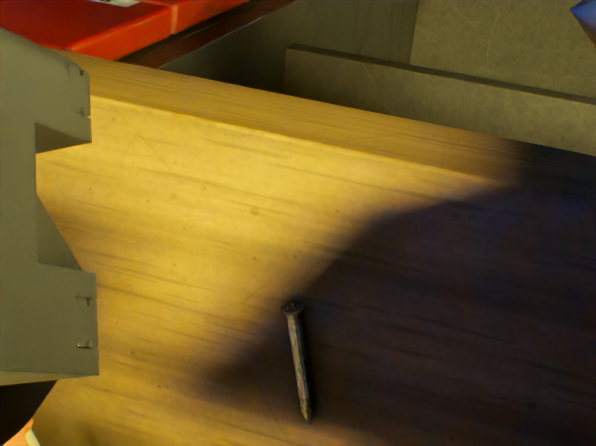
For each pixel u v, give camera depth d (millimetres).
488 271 317
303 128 334
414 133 339
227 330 355
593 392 318
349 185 323
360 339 339
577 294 310
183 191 343
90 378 380
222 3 703
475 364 328
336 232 330
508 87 734
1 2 609
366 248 328
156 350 367
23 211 109
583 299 310
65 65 120
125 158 347
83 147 351
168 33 639
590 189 308
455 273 321
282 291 343
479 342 325
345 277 334
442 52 1120
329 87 774
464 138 339
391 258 326
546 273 311
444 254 320
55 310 111
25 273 108
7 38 111
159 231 351
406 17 1084
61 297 112
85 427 388
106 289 366
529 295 315
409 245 323
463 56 1114
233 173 335
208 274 350
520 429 330
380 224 324
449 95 746
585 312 311
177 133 337
